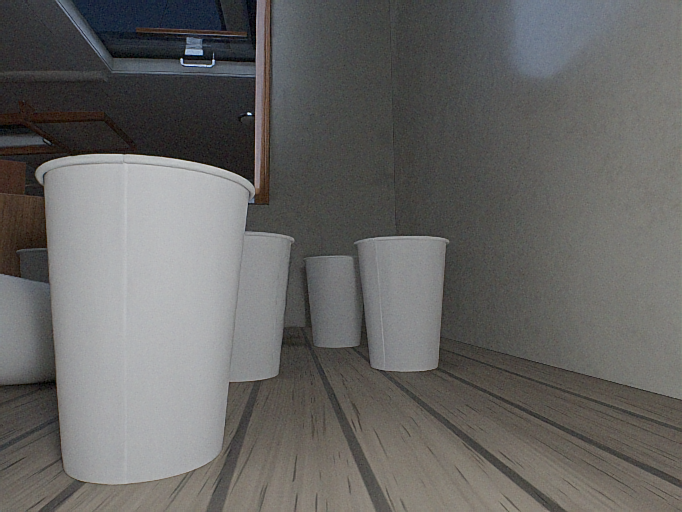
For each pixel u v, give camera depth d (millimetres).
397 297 364
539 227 400
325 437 197
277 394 285
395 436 198
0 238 492
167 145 2500
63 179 151
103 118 2015
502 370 362
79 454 149
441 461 167
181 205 155
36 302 300
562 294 366
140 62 1687
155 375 151
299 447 185
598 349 322
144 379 149
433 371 363
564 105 362
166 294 153
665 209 263
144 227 150
